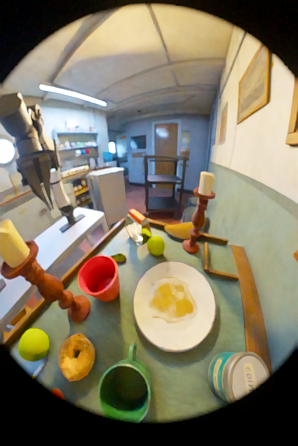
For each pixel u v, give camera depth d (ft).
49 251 1.184
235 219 1.670
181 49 1.499
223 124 2.659
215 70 2.036
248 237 1.126
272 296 0.455
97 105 5.042
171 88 3.795
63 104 3.409
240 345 0.354
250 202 1.205
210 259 1.110
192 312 0.657
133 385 0.253
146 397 0.177
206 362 0.336
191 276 0.932
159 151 9.467
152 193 9.956
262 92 0.585
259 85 0.588
